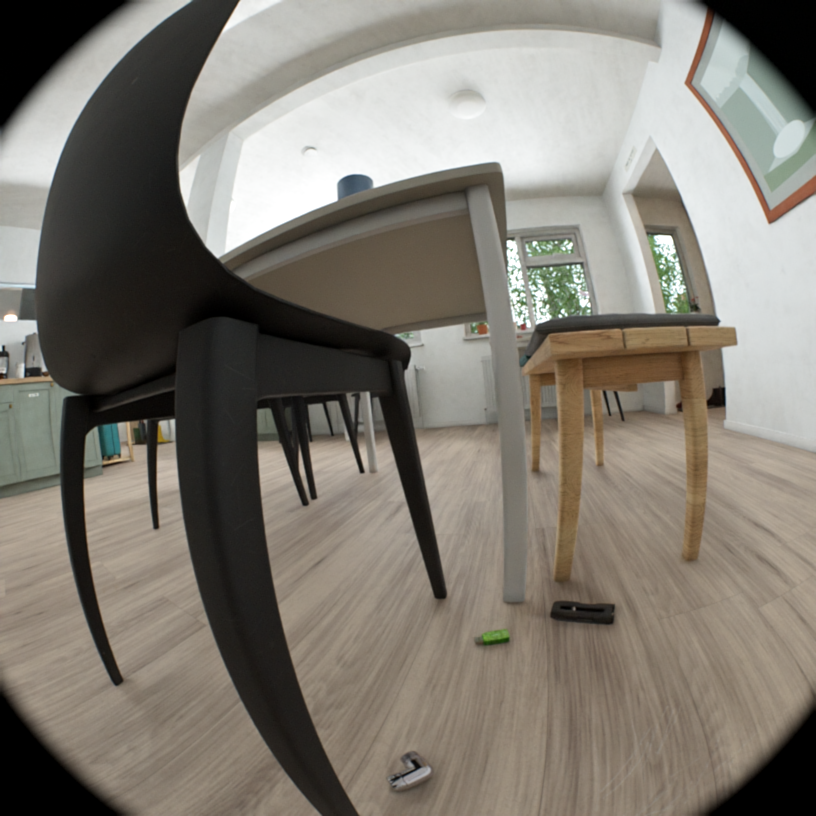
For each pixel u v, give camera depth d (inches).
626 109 46.28
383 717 9.86
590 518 28.80
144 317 5.18
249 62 31.04
